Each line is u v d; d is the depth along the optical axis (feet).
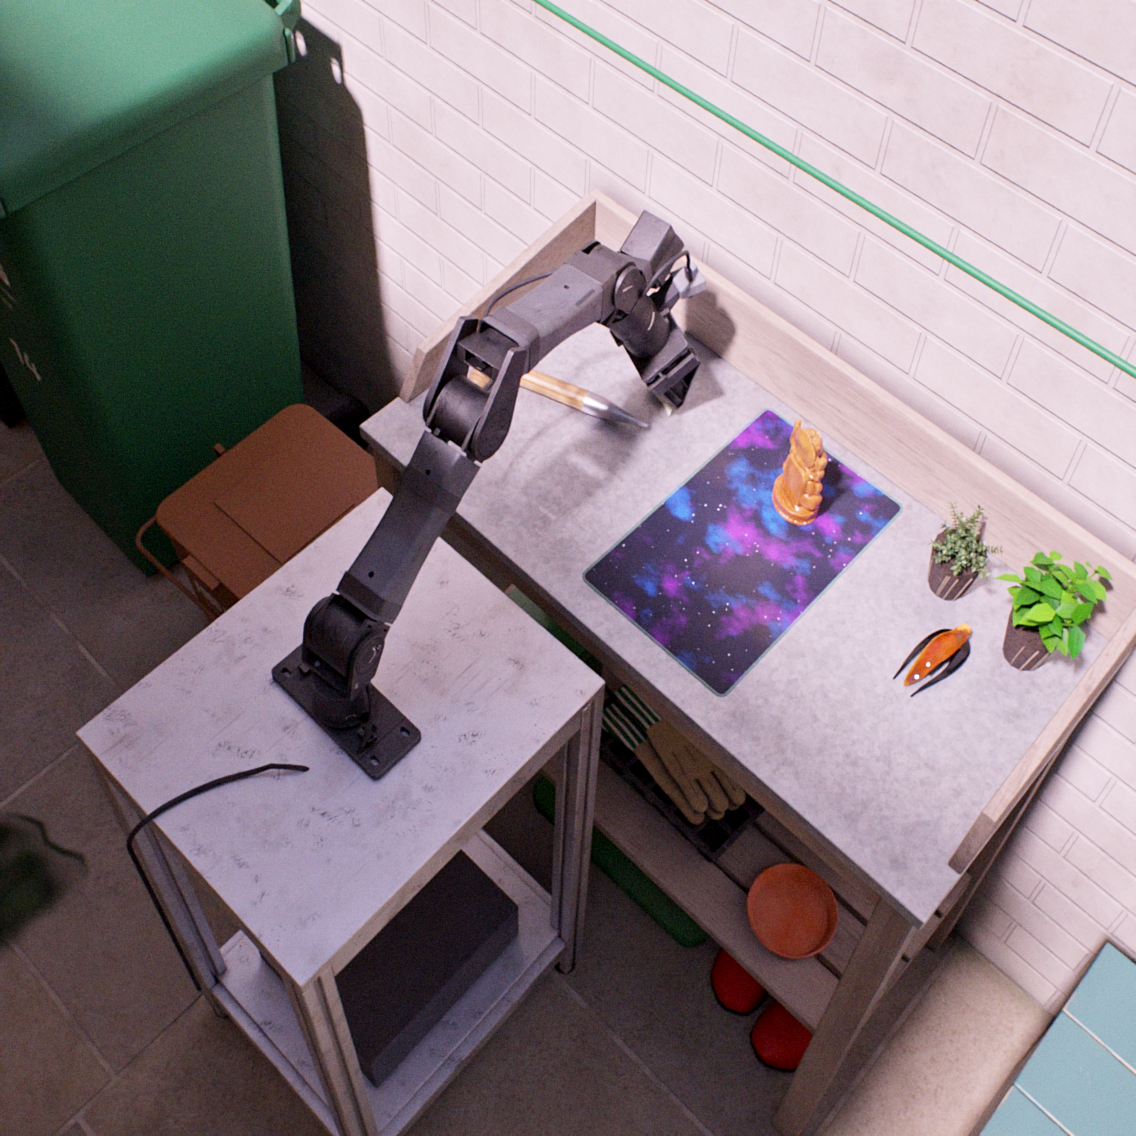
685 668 5.095
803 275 5.524
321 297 8.942
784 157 2.228
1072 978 6.893
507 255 7.041
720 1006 7.176
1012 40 4.264
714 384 5.956
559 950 6.837
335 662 4.667
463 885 6.622
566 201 6.417
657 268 5.292
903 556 5.452
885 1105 6.922
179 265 7.059
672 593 5.292
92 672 8.183
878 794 4.828
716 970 7.124
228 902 4.574
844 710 5.023
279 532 7.260
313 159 7.993
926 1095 6.960
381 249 7.990
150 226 6.753
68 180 6.137
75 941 7.223
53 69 6.083
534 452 5.682
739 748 4.910
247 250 7.380
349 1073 5.282
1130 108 4.102
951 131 4.618
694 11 5.170
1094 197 4.357
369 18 6.776
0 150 5.860
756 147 5.324
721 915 6.499
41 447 9.178
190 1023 7.002
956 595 5.297
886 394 5.463
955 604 5.326
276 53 6.639
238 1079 6.851
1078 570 4.937
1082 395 4.826
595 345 6.061
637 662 5.104
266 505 7.361
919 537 5.512
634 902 7.490
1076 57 4.139
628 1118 6.827
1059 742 4.890
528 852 7.633
